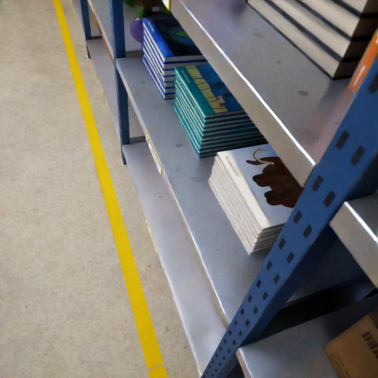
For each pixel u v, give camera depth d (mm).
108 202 1394
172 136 906
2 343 1001
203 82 844
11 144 1552
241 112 795
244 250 692
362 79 361
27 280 1137
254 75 377
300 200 317
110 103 1632
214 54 426
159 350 1038
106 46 1957
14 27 2290
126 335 1056
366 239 249
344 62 375
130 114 1593
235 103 798
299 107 344
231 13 489
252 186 681
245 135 853
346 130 246
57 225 1293
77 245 1246
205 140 821
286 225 349
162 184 1322
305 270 370
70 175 1468
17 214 1305
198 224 722
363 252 255
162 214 1225
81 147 1592
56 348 1009
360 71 361
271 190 679
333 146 262
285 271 369
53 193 1393
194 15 468
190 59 944
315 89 372
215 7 497
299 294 641
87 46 2025
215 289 628
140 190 1288
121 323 1079
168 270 1079
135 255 1246
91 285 1151
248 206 654
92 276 1173
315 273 675
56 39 2248
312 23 404
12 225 1270
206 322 983
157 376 990
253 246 668
